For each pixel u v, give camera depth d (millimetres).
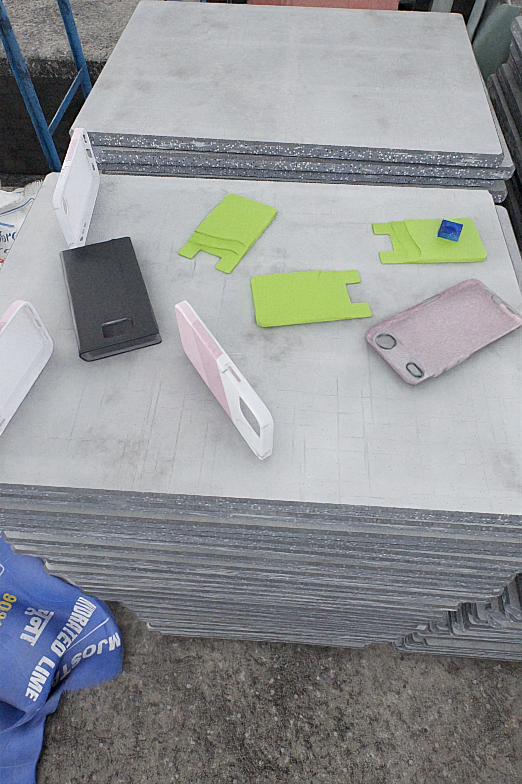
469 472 436
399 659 1408
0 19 2243
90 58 3378
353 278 562
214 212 618
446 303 542
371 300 546
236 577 657
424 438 454
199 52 818
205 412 469
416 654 1415
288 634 1196
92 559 617
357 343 514
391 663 1403
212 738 1308
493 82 968
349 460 442
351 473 436
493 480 432
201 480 432
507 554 467
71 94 2952
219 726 1322
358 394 480
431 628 1074
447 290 546
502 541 443
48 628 1323
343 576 600
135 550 579
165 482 431
